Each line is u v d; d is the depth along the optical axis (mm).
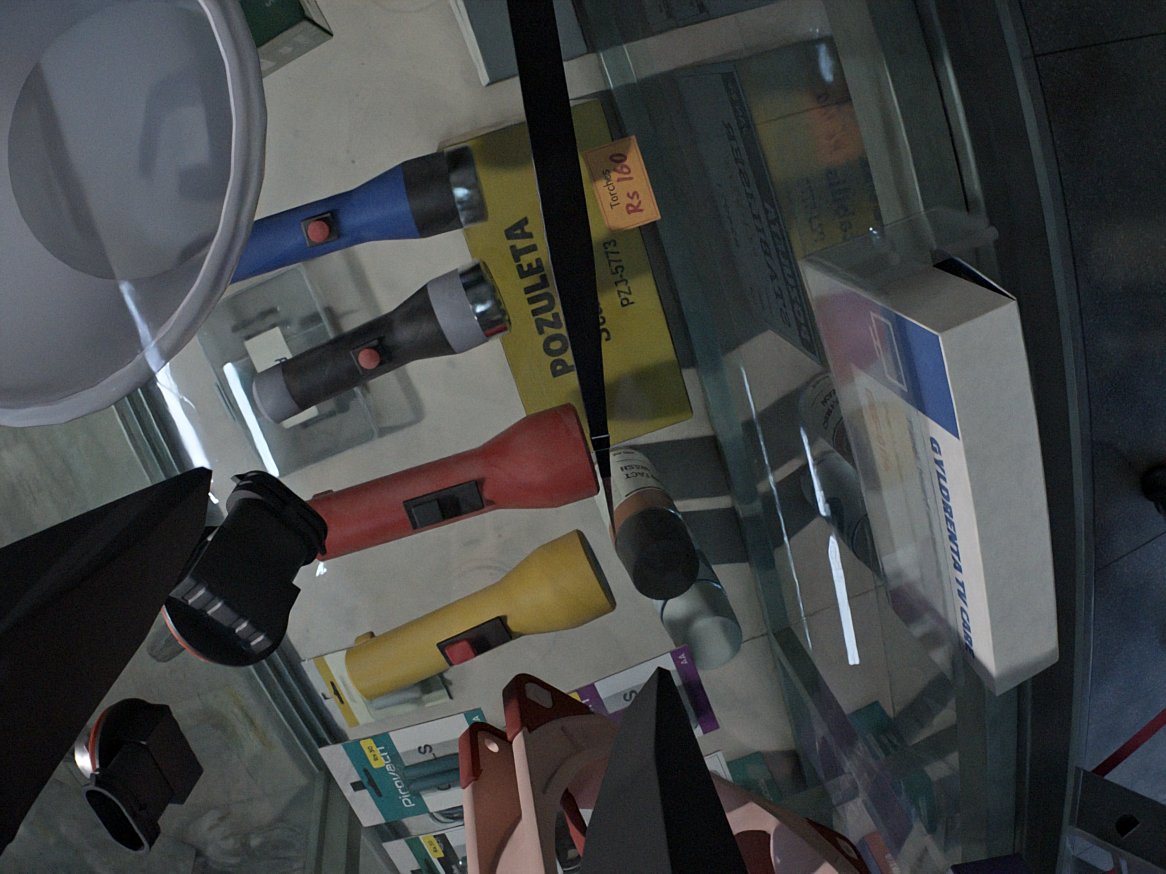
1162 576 1471
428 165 394
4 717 67
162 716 199
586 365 193
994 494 160
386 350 424
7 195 160
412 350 425
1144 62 1103
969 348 148
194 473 96
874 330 178
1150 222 1201
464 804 198
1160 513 1412
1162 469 1340
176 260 174
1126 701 1584
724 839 80
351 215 399
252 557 177
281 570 182
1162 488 1312
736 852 79
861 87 216
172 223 171
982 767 293
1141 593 1474
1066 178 1157
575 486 442
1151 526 1418
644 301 550
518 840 176
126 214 169
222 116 165
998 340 149
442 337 419
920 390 165
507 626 472
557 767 195
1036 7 1058
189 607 171
